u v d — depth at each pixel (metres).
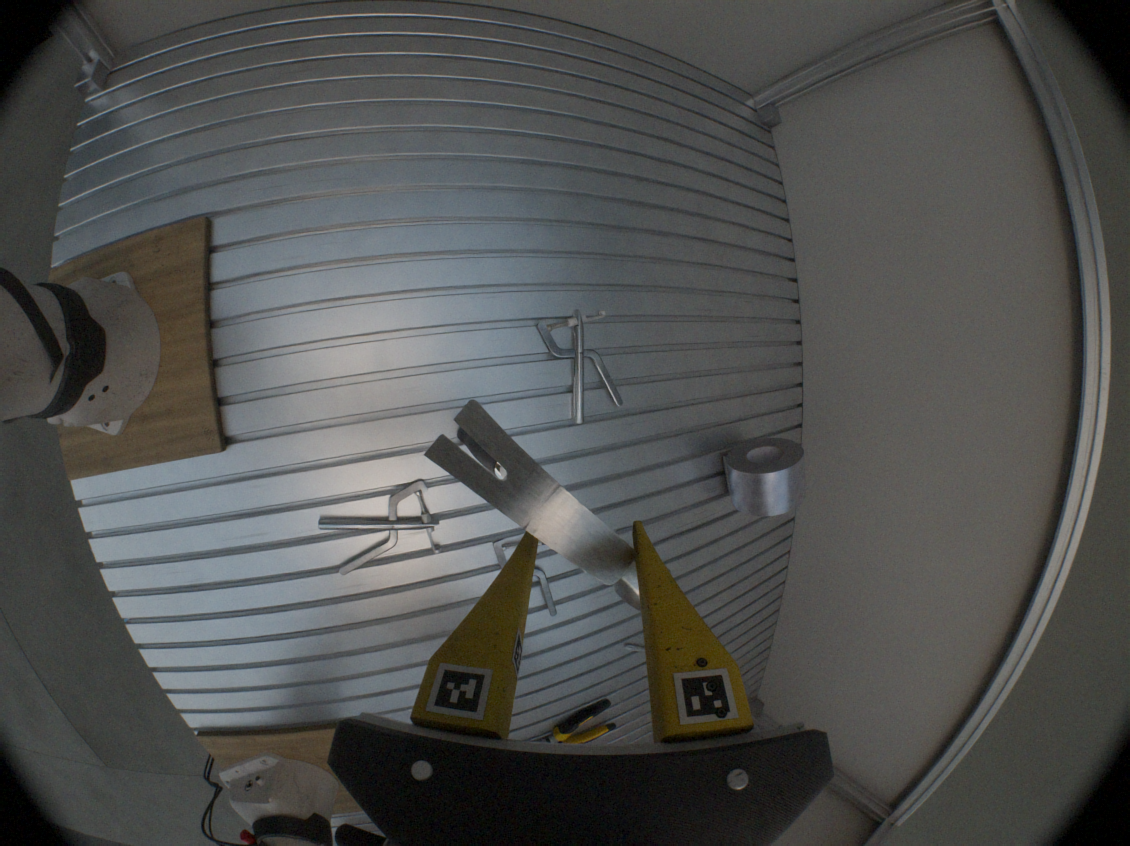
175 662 0.293
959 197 0.317
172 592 0.297
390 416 0.410
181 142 0.232
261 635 0.353
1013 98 0.157
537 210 0.436
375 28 0.298
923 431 0.469
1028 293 0.258
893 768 0.427
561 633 0.535
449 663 0.101
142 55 0.150
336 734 0.072
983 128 0.228
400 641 0.446
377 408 0.395
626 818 0.056
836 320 0.602
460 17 0.339
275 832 0.229
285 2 0.225
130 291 0.228
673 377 0.568
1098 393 0.166
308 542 0.377
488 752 0.073
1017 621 0.276
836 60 0.379
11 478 0.480
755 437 0.671
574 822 0.056
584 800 0.061
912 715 0.428
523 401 0.464
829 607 0.667
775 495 0.519
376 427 0.397
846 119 0.442
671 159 0.506
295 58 0.268
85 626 0.672
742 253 0.588
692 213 0.543
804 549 0.736
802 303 0.666
